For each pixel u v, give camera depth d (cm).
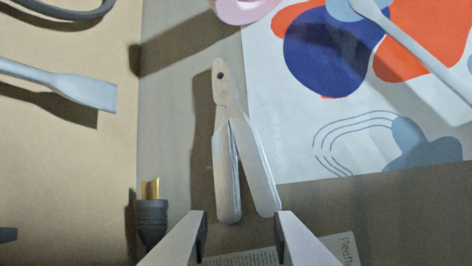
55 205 24.3
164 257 12.8
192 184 30.3
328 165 25.4
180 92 32.4
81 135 27.3
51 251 23.4
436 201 21.7
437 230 21.4
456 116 21.8
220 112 28.9
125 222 31.0
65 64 26.3
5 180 20.9
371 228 23.4
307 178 25.9
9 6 21.9
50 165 24.2
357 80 25.3
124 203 31.1
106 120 30.1
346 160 24.8
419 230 21.9
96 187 28.2
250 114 28.8
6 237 17.4
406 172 22.9
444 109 22.2
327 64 26.5
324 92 26.3
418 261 21.7
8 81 21.6
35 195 22.8
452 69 22.3
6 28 21.6
